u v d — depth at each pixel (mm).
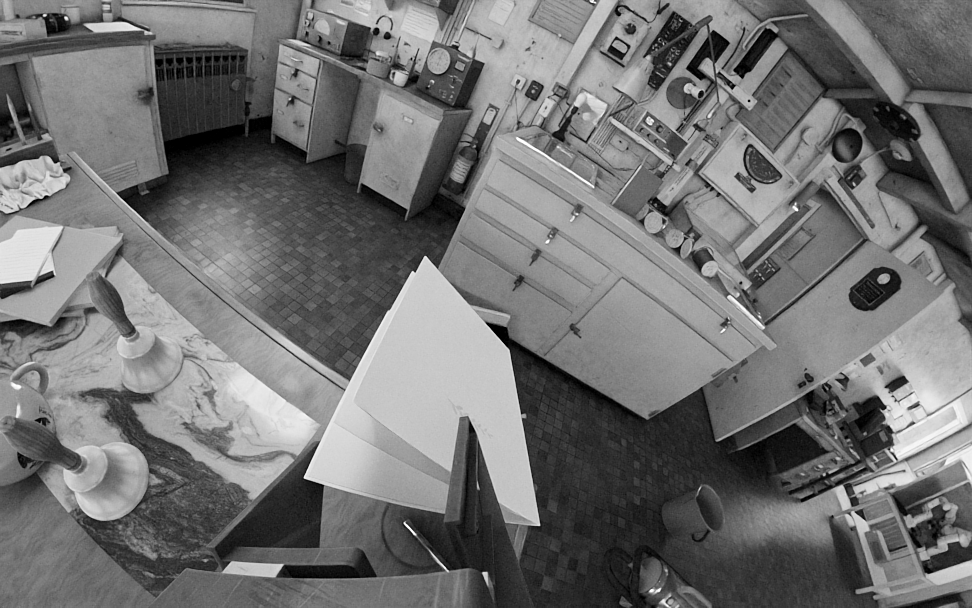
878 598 1546
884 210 1356
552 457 1428
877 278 1351
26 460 118
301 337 1244
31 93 495
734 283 1539
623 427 1787
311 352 1224
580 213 1227
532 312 1606
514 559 104
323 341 1286
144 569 152
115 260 300
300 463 122
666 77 1489
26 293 183
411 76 1780
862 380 2099
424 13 1654
